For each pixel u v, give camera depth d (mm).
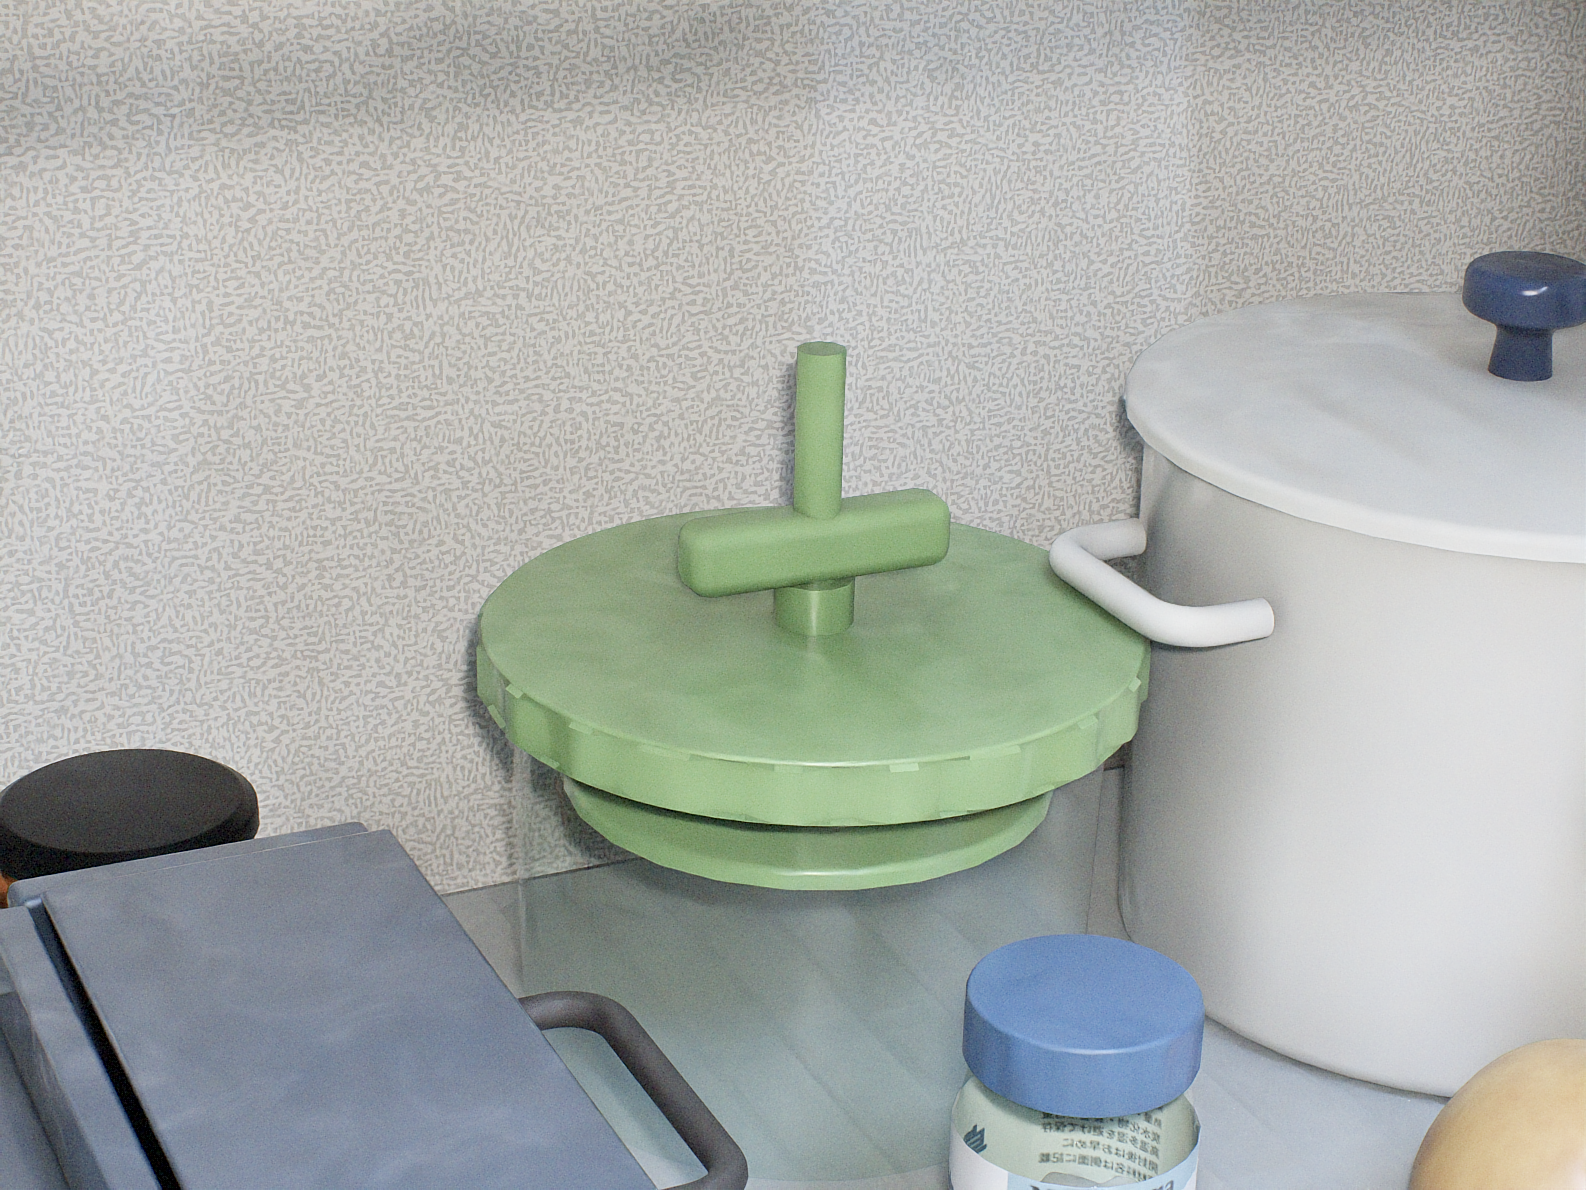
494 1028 605
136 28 740
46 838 701
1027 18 848
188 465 788
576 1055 910
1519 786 715
